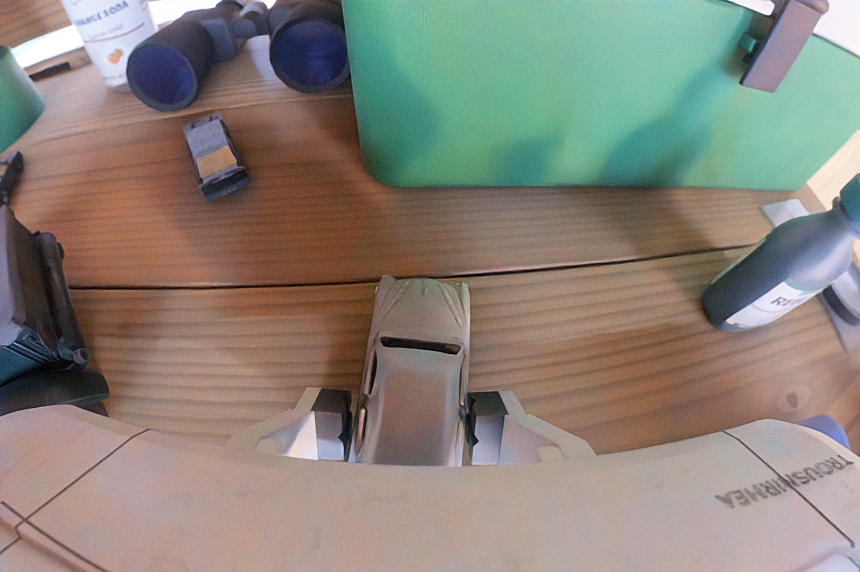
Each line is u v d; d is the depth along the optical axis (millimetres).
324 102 235
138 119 243
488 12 103
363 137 164
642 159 156
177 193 191
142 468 55
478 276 152
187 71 283
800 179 157
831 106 106
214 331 141
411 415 86
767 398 101
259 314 146
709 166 156
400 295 121
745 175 160
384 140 155
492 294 146
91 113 259
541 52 114
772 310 98
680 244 154
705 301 129
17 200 200
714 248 152
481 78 125
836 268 74
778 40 79
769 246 94
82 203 192
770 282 93
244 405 123
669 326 129
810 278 79
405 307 117
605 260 153
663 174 164
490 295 146
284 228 172
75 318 104
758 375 108
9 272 83
